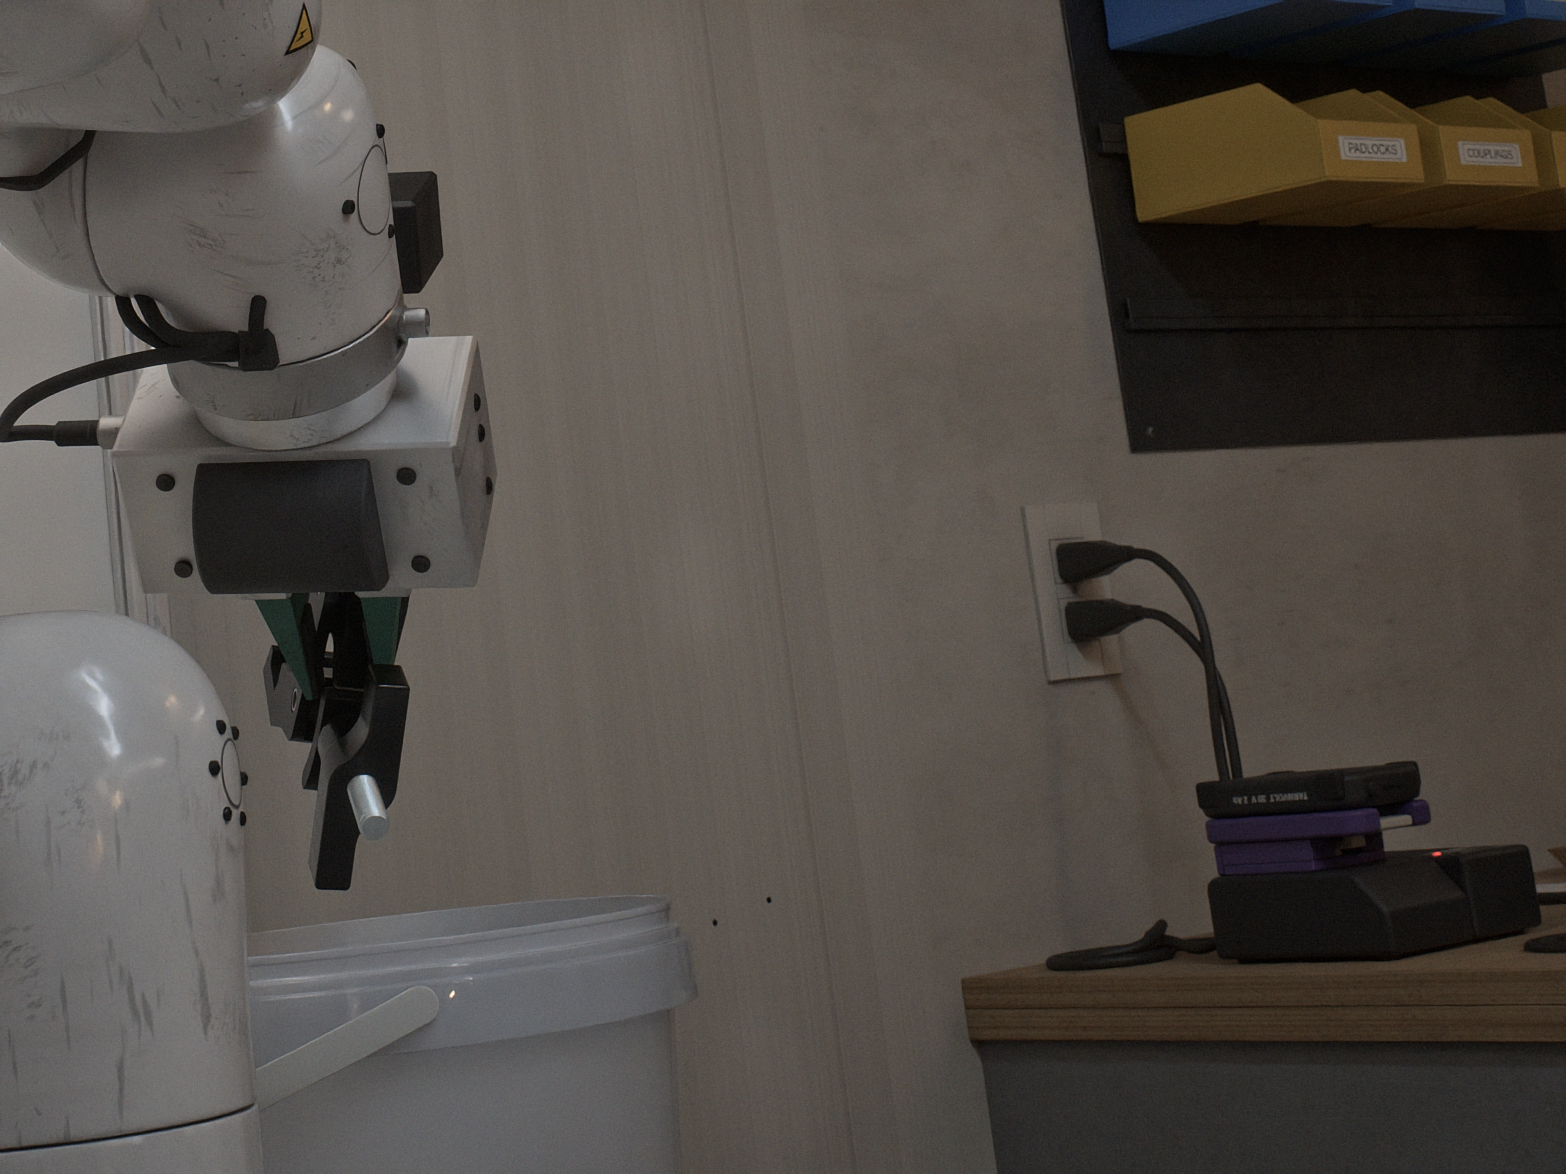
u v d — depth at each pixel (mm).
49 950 650
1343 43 2289
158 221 939
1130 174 2219
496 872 1759
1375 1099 1706
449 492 980
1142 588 2127
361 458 978
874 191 2069
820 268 2023
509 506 1828
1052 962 1922
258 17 863
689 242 1962
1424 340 2372
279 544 973
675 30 1999
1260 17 2158
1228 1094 1785
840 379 2009
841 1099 1865
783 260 2005
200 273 944
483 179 1876
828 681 1940
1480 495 2372
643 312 1925
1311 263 2314
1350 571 2260
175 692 681
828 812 1914
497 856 1762
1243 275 2265
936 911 1946
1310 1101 1740
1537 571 2390
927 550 2017
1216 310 2226
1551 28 2308
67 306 1567
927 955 1933
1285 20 2178
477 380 1018
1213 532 2184
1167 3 2188
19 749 663
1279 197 2136
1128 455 2152
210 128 894
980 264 2112
